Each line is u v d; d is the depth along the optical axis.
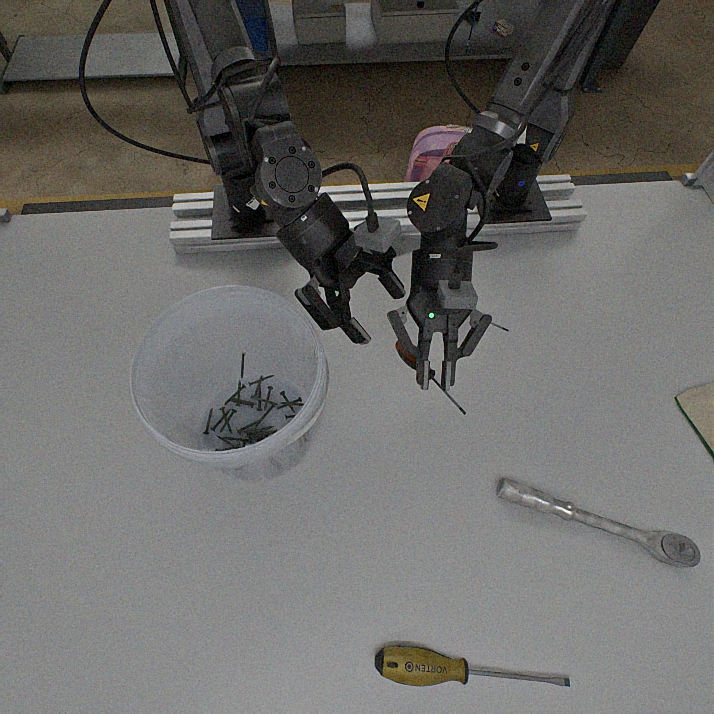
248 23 2.168
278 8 2.485
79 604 0.544
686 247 0.836
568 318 0.756
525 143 0.703
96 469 0.619
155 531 0.585
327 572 0.568
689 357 0.727
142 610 0.543
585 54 0.587
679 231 0.855
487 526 0.598
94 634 0.530
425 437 0.653
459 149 0.521
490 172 0.511
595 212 0.872
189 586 0.556
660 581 0.573
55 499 0.600
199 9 0.442
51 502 0.598
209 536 0.584
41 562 0.564
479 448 0.648
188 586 0.556
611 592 0.566
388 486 0.619
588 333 0.743
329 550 0.580
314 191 0.427
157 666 0.518
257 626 0.539
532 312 0.760
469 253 0.538
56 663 0.516
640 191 0.902
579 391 0.694
